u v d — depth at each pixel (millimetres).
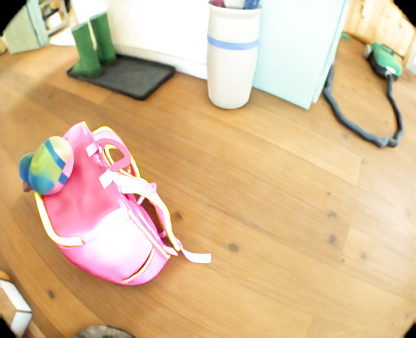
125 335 498
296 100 973
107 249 343
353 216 707
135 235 387
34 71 1302
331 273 609
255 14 590
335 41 642
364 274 593
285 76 904
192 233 689
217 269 633
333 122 942
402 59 1429
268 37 791
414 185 768
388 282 562
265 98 1004
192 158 829
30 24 1277
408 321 452
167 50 1040
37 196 337
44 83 1168
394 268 586
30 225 674
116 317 542
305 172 802
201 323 547
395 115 1019
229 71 775
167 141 870
